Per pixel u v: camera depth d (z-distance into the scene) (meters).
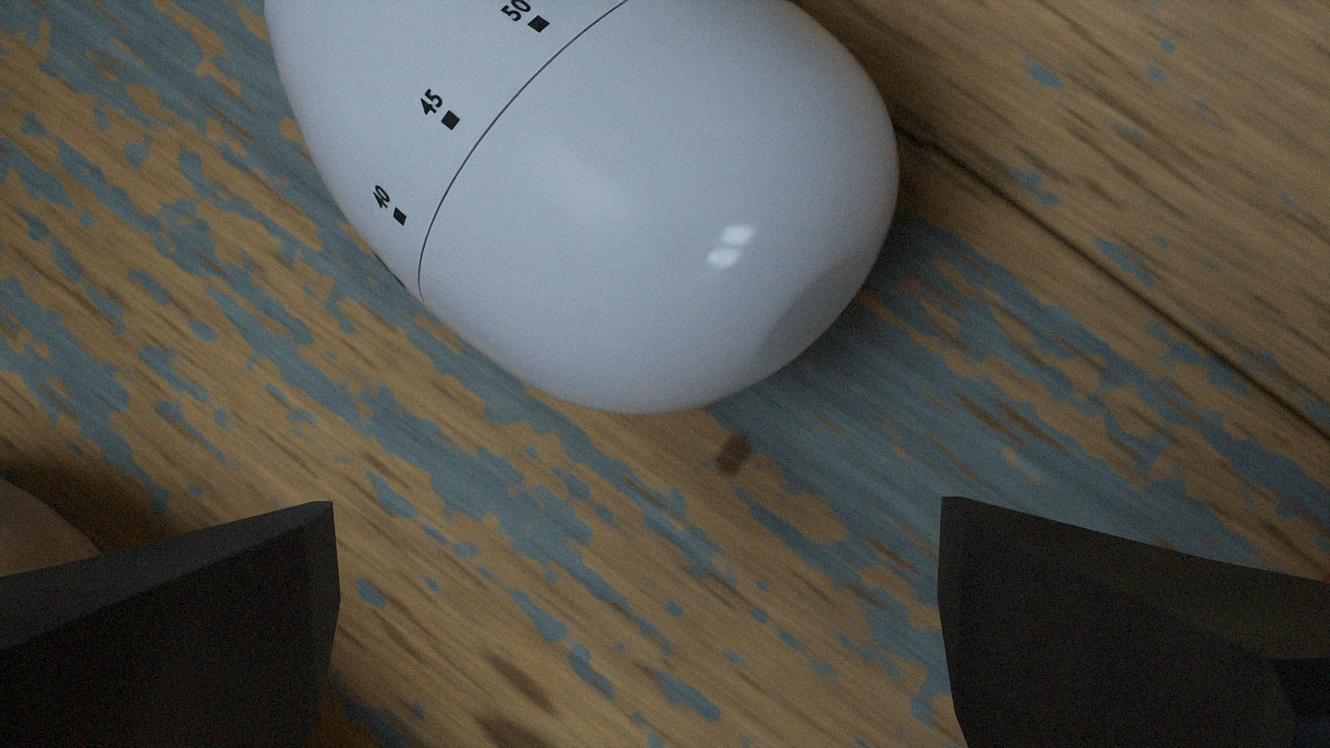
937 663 0.308
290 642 0.179
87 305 0.360
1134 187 0.292
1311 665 0.120
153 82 0.352
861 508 0.310
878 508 0.310
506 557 0.333
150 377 0.356
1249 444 0.289
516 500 0.332
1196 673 0.132
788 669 0.316
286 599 0.177
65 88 0.359
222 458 0.352
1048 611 0.159
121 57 0.354
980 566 0.176
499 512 0.333
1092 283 0.296
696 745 0.323
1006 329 0.301
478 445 0.333
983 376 0.302
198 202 0.350
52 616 0.138
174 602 0.153
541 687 0.332
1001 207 0.300
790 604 0.316
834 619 0.313
